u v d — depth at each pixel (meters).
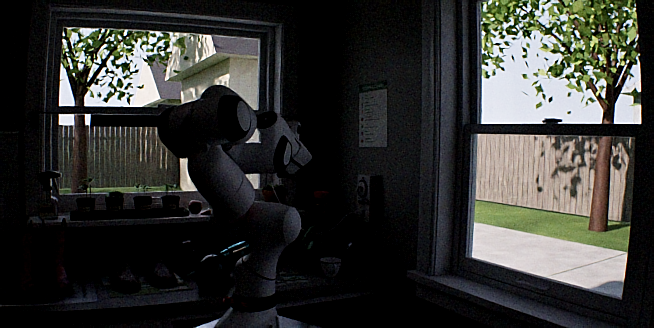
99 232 2.021
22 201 1.858
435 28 1.757
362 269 2.006
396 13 1.981
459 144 1.801
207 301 1.622
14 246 1.541
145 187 2.006
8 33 1.779
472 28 1.774
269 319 1.278
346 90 2.343
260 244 1.249
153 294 1.641
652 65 1.112
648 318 1.115
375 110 2.129
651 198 1.130
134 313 1.508
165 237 2.140
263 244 1.249
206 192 1.106
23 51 1.819
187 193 2.289
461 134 1.790
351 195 2.316
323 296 1.857
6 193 1.815
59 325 1.415
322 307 2.498
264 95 2.475
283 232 1.233
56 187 1.830
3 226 1.812
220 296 1.661
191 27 2.280
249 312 1.260
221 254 1.900
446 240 1.816
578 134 1.352
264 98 2.476
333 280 1.896
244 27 2.360
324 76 2.482
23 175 1.856
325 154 2.511
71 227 1.807
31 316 1.349
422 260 1.839
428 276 1.790
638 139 1.171
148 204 2.000
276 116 1.457
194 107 1.076
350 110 2.314
